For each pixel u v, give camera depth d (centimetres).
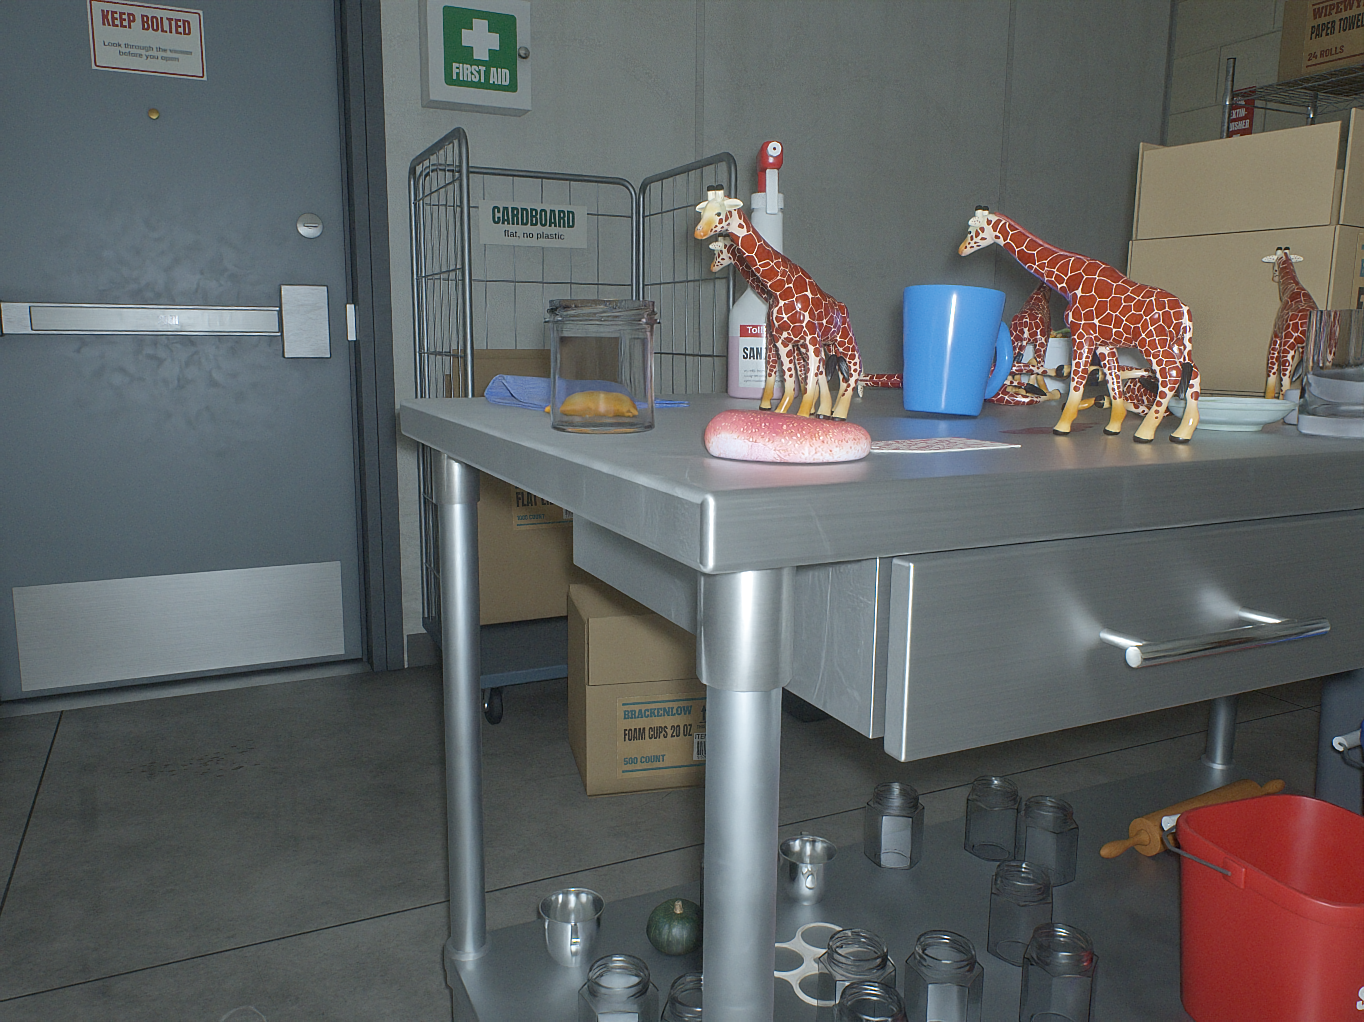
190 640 287.8
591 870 190.2
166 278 272.0
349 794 220.7
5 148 252.9
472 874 119.1
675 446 67.3
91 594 275.5
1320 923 95.3
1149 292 71.3
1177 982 116.9
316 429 293.8
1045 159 378.5
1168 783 169.3
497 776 230.3
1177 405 82.7
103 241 264.7
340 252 289.4
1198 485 61.7
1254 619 64.6
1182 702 64.7
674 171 286.1
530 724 261.2
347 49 272.4
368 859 193.5
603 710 217.0
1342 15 297.2
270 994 153.8
